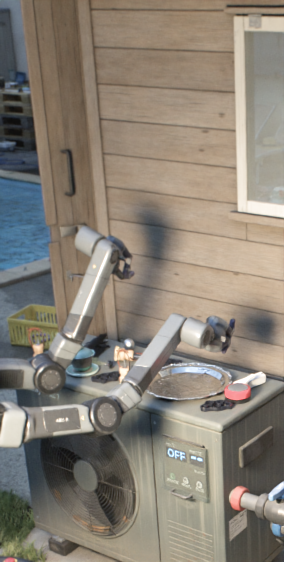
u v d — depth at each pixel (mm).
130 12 3143
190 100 3147
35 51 3342
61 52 3431
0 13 13088
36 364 2798
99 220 3570
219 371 3114
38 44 3354
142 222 3470
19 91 12343
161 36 3111
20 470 4089
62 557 3440
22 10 3260
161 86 3188
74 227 3685
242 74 2968
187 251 3403
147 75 3203
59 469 3255
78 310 2783
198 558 3051
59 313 3769
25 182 10494
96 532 3305
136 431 2985
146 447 2988
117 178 3455
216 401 2898
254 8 2854
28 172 11001
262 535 3185
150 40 3141
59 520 3402
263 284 3270
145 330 3676
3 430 2291
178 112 3192
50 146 3518
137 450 3018
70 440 3251
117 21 3186
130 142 3356
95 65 3307
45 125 3462
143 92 3241
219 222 3274
